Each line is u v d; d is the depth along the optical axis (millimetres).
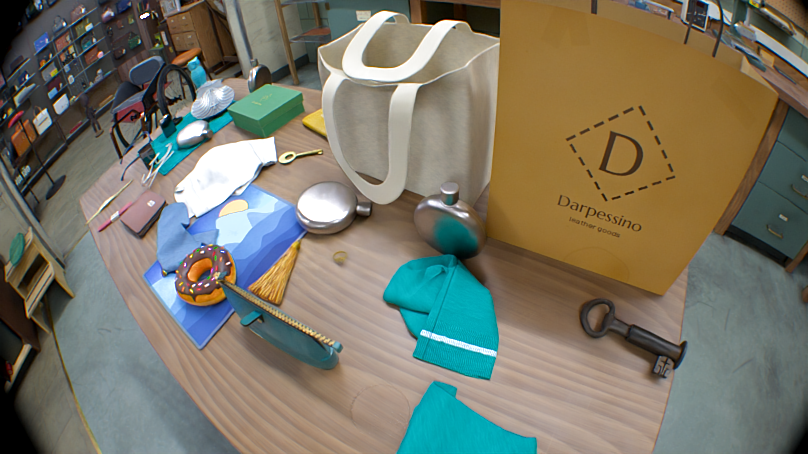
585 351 351
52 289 1333
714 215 272
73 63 2665
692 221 293
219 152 630
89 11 2491
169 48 3415
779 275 1087
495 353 359
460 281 398
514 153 363
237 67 3244
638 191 312
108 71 3311
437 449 287
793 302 956
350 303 420
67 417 801
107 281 1382
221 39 3153
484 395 332
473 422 308
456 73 355
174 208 562
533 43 268
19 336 900
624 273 395
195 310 413
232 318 409
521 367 349
